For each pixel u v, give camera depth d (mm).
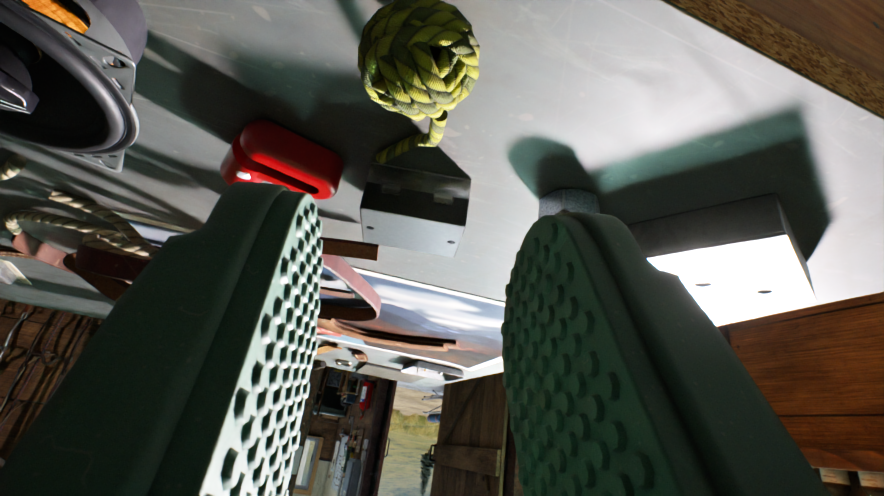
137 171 305
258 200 55
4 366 1711
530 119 205
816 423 1265
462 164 244
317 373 2113
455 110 207
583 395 52
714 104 181
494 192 265
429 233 255
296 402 67
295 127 236
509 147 225
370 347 731
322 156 241
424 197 246
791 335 1392
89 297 711
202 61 201
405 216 241
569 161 228
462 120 212
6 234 475
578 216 66
